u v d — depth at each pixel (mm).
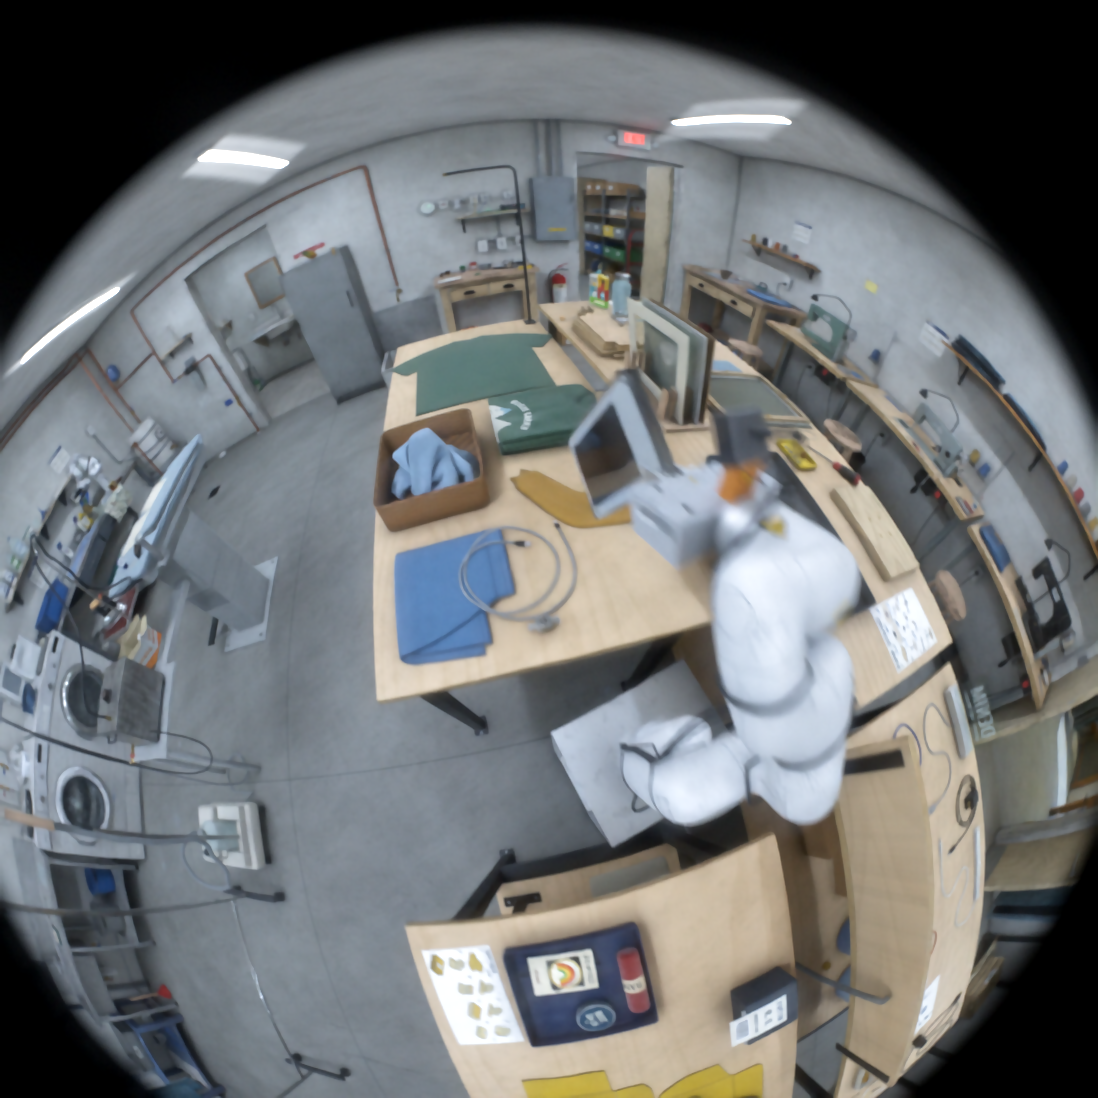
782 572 181
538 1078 301
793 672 186
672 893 466
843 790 469
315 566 1902
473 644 716
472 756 1410
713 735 775
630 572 767
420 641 720
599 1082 284
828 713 200
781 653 185
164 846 1181
